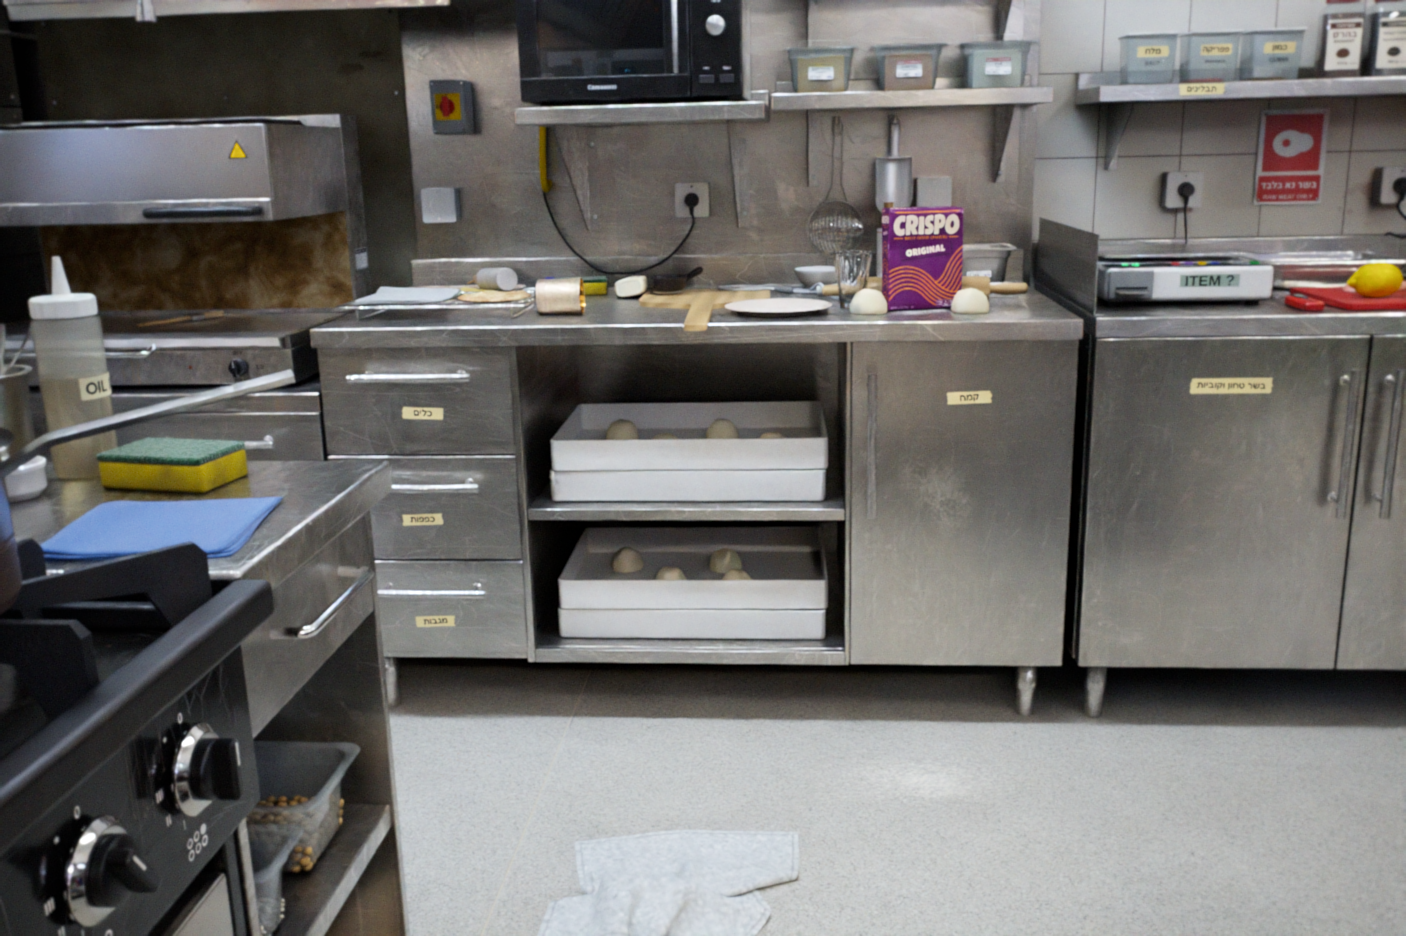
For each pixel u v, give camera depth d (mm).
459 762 2611
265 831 1415
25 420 1392
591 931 2009
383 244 3236
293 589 1243
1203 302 2640
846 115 3069
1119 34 2972
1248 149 3013
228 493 1314
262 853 1383
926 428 2540
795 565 3011
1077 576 2644
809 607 2730
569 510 2657
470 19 3084
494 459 2632
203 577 1021
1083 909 2060
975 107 3032
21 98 3224
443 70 3120
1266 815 2331
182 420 2666
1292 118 2980
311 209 2771
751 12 3027
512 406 2599
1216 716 2734
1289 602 2569
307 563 1278
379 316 2746
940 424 2535
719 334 2506
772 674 3009
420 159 3180
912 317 2521
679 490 2682
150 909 914
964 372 2505
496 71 3110
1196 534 2549
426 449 2638
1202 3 2940
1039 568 2595
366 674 1501
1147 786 2446
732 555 2972
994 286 2720
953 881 2147
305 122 2952
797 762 2576
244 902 1142
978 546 2593
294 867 1385
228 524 1186
